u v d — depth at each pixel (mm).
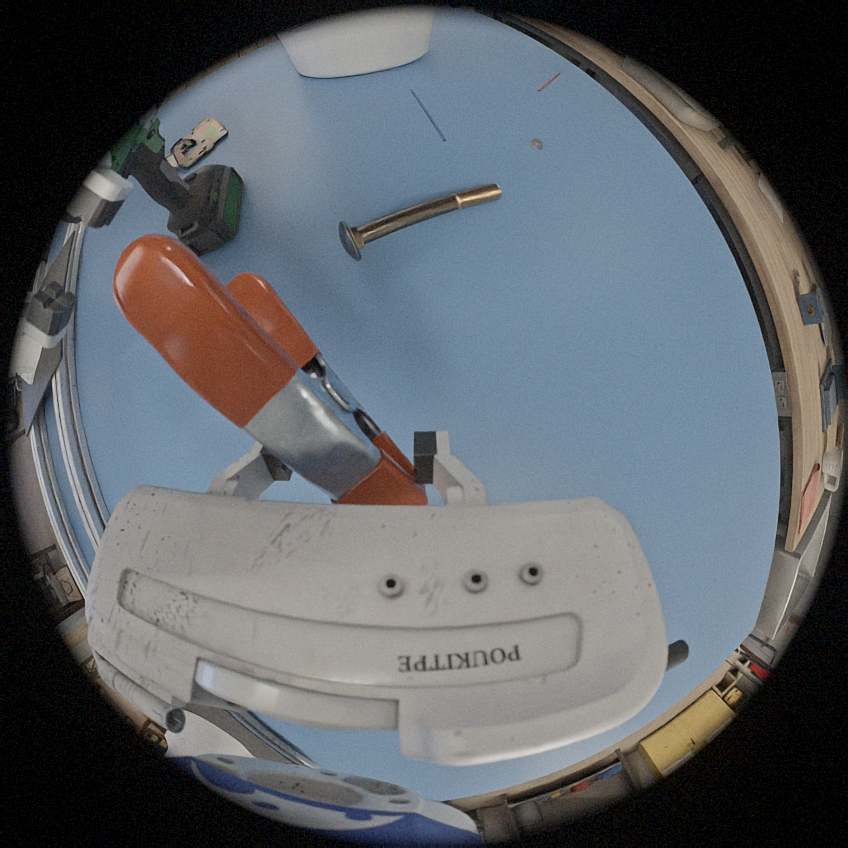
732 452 278
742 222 269
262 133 230
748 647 793
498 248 254
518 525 85
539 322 260
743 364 270
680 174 247
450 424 264
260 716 287
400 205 248
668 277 259
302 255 249
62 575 844
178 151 216
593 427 268
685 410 270
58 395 204
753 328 267
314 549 78
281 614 62
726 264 260
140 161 86
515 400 264
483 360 261
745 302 264
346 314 254
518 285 257
